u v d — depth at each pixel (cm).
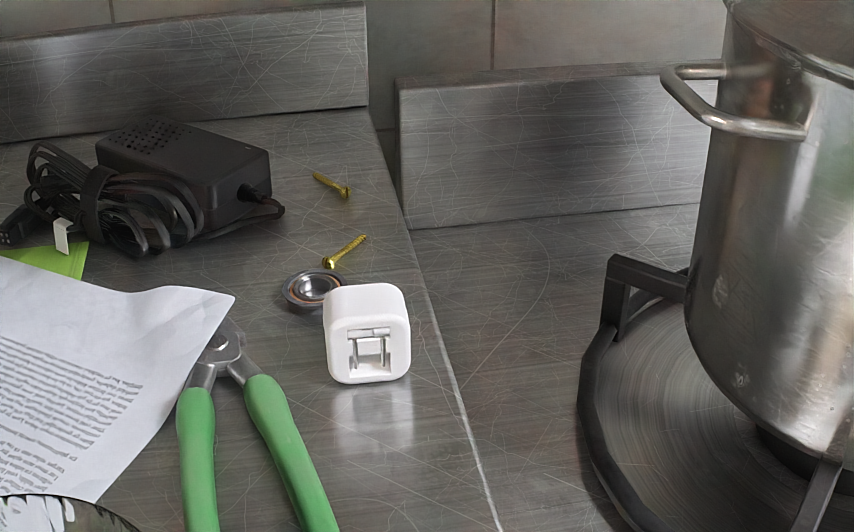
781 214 39.4
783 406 42.6
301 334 46.1
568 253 70.7
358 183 59.3
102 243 52.9
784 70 37.2
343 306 41.5
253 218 54.9
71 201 57.3
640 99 71.0
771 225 40.2
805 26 36.2
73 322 46.7
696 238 49.0
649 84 70.5
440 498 36.8
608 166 73.7
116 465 38.1
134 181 56.6
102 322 46.5
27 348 44.8
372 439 39.8
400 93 67.4
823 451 41.8
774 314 41.4
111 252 52.6
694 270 49.0
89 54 63.3
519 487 50.3
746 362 44.0
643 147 73.4
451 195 72.6
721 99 43.8
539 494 49.8
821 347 39.8
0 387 42.1
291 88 67.6
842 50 34.3
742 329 43.7
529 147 71.6
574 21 75.2
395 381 43.0
